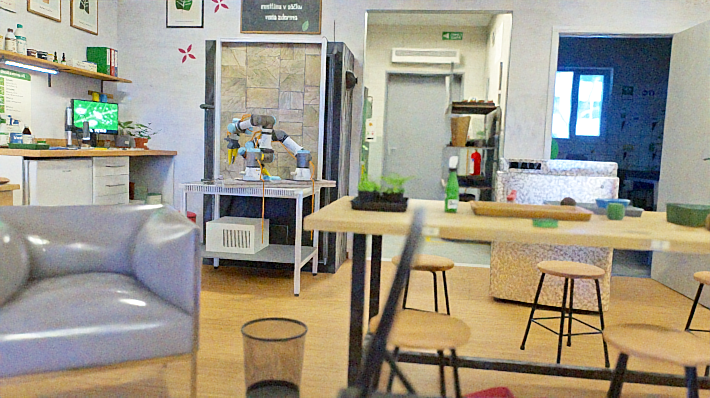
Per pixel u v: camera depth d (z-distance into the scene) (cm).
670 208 213.0
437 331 163.3
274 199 433.5
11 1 373.1
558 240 171.2
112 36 495.8
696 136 397.8
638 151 777.8
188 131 502.3
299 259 359.3
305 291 375.6
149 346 173.5
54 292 176.0
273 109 418.9
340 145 433.2
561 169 345.2
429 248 560.7
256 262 439.8
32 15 395.7
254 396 215.3
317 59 411.3
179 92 500.2
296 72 414.1
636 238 168.1
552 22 452.5
